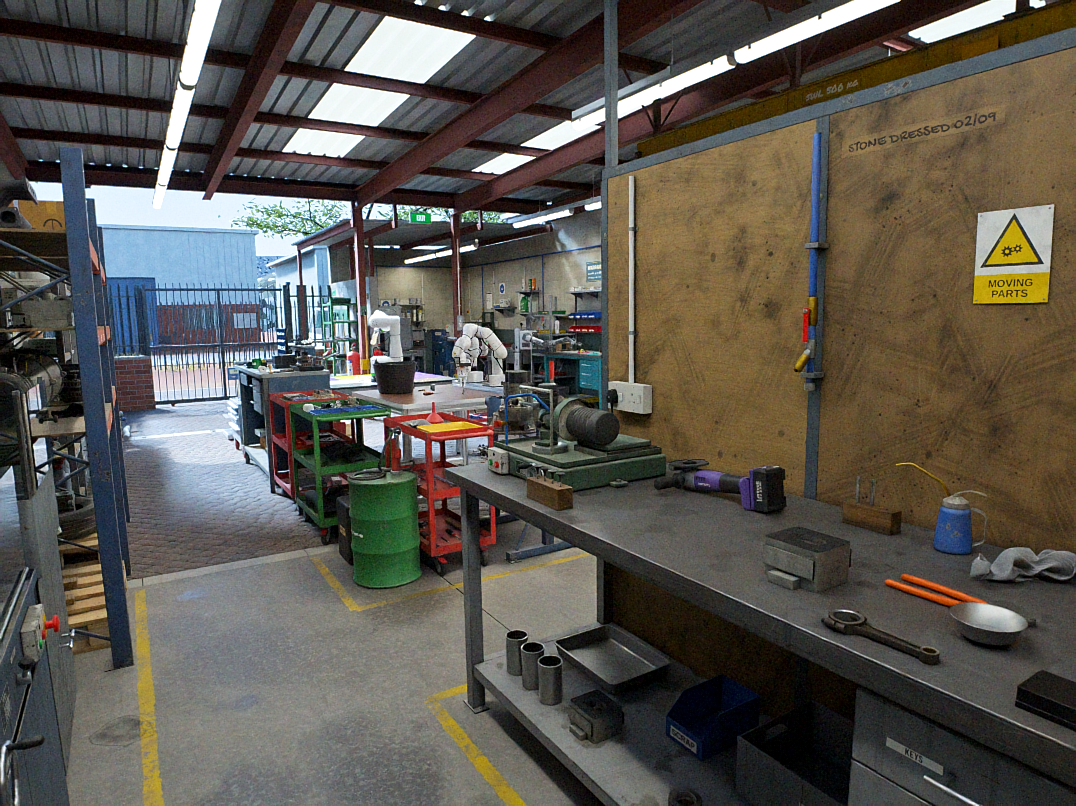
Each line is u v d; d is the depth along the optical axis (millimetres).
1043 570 1295
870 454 1750
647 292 2444
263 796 2002
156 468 6605
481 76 5667
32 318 2573
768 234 1967
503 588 3567
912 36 5077
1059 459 1378
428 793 2015
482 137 7435
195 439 8228
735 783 1779
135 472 6439
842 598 1239
